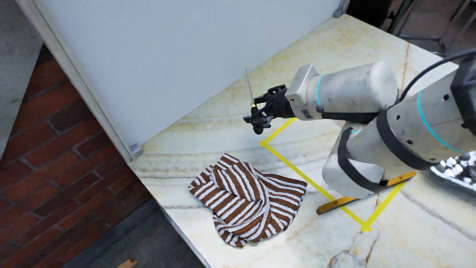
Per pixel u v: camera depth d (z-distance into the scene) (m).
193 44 0.769
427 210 0.739
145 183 0.805
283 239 0.705
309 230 0.716
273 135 0.892
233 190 0.745
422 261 0.668
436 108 0.345
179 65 0.782
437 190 0.771
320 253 0.683
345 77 0.525
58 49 0.508
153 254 1.430
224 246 0.698
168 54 0.729
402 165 0.419
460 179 0.788
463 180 0.786
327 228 0.718
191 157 0.852
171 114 0.893
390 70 0.511
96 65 0.606
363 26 1.220
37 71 0.648
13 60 0.579
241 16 0.836
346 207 0.749
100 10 0.540
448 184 0.777
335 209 0.747
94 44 0.573
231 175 0.770
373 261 0.670
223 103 0.977
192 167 0.832
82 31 0.541
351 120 0.549
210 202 0.734
